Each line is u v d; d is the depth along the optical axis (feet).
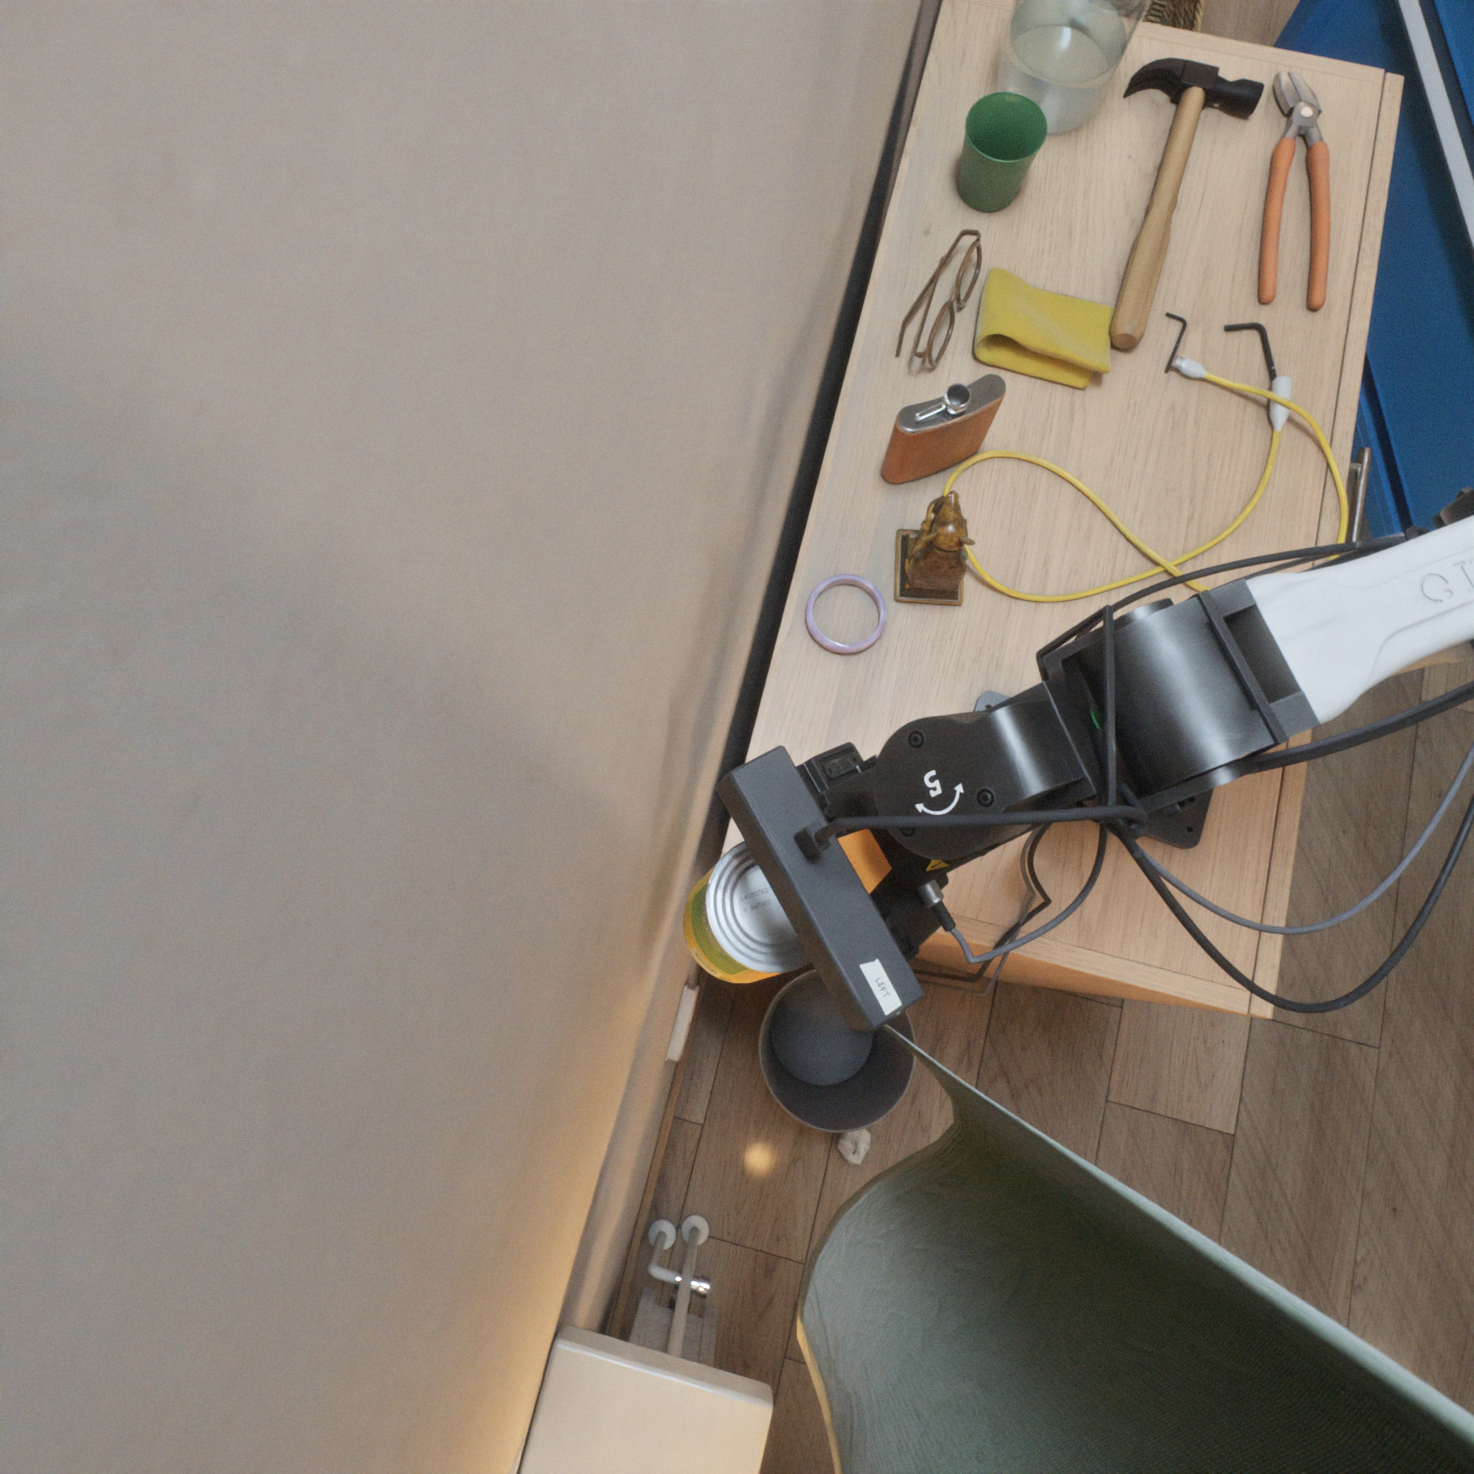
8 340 0.212
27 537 0.229
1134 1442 0.755
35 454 0.226
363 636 0.410
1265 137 3.035
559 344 0.561
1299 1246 4.604
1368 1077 4.756
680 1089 4.769
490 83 0.401
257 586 0.326
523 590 0.606
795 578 2.752
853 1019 1.370
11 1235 0.283
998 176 2.826
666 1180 4.694
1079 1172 1.011
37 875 0.259
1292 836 2.592
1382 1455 0.636
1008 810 1.233
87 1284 0.327
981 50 3.114
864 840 1.479
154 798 0.299
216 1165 0.396
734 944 1.744
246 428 0.299
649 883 1.685
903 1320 1.170
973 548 2.765
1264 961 2.526
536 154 0.463
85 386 0.235
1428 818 5.013
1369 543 1.686
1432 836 4.994
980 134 2.925
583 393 0.629
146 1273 0.362
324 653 0.381
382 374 0.372
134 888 0.300
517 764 0.689
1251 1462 0.682
